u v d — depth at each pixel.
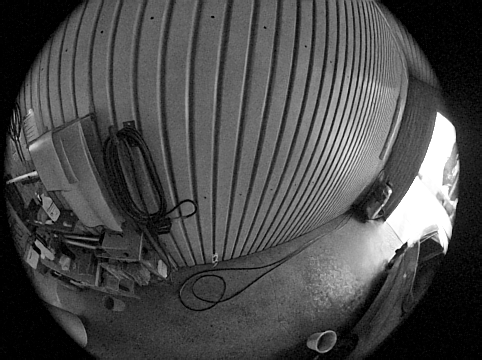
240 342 0.661
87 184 0.390
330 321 0.685
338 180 1.224
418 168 1.000
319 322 0.727
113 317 0.526
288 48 0.406
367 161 1.318
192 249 1.129
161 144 0.534
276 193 0.971
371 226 1.928
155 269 0.825
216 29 0.314
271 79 0.500
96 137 0.400
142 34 0.241
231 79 0.458
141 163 0.549
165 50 0.324
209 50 0.366
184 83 0.421
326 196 1.330
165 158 0.584
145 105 0.419
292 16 0.292
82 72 0.206
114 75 0.295
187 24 0.274
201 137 0.573
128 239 0.585
